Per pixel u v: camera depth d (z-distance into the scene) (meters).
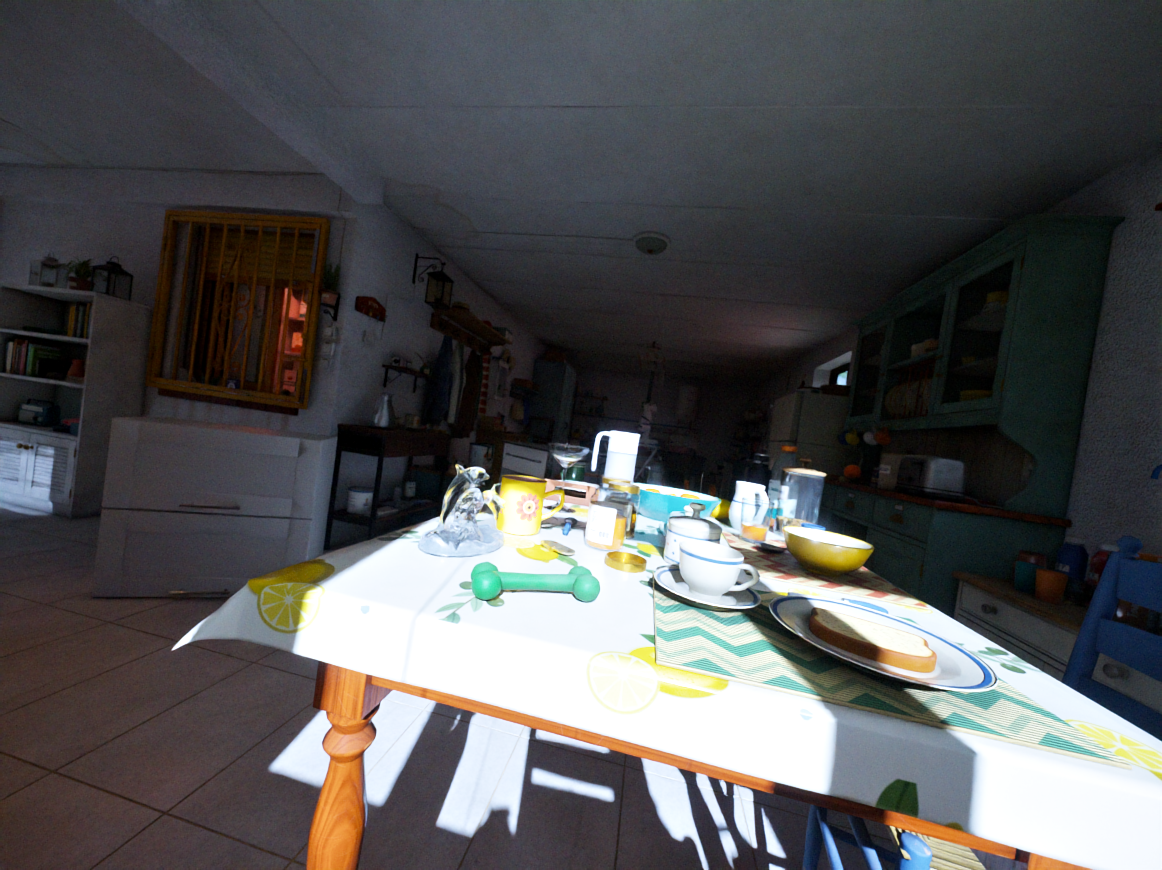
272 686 1.371
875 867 0.673
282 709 1.278
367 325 2.806
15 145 2.757
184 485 1.824
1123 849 0.297
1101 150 1.616
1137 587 0.751
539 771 1.181
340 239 2.615
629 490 0.833
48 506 2.650
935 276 2.253
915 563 1.829
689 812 1.116
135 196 2.825
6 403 2.783
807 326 4.132
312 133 2.028
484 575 0.456
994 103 1.484
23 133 2.594
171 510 1.811
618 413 8.378
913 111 1.553
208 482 1.852
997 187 1.890
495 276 3.957
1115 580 0.785
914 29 1.278
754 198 2.218
